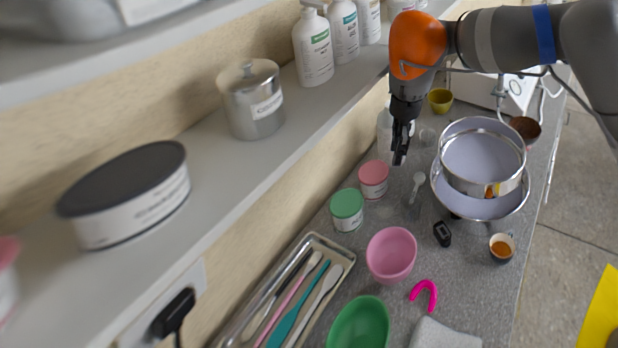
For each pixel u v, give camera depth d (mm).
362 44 967
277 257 994
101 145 591
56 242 543
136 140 624
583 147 2537
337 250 981
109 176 519
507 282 938
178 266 500
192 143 659
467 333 849
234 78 640
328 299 877
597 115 615
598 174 2338
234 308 908
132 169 525
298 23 773
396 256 980
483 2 2364
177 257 501
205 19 453
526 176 1165
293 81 827
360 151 1287
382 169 1139
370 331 842
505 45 693
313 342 839
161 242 518
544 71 719
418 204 1123
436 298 891
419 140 1353
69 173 577
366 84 826
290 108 748
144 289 481
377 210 1100
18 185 550
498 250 980
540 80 1712
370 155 1283
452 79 1517
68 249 533
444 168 1053
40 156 552
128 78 593
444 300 898
